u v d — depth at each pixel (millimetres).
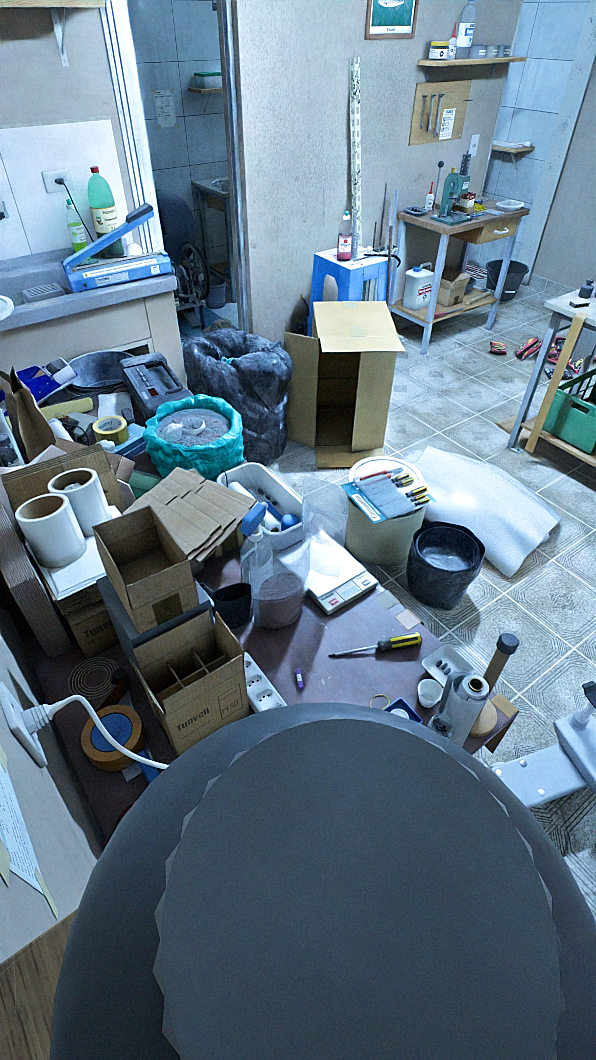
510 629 2115
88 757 964
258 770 84
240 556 1371
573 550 2425
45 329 2038
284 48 2418
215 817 79
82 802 973
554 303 2434
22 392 1469
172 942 68
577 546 2444
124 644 1058
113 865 105
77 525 1124
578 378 2756
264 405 2572
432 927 70
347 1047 62
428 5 2809
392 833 78
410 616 1236
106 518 1211
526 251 4619
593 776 1516
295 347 2629
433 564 2160
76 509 1153
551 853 107
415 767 84
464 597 2230
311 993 65
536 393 3419
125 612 946
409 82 2995
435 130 3240
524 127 4265
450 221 3242
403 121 3112
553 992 65
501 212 3429
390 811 80
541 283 4657
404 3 2724
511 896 72
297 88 2664
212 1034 62
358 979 66
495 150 4524
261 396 2533
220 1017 63
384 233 3498
